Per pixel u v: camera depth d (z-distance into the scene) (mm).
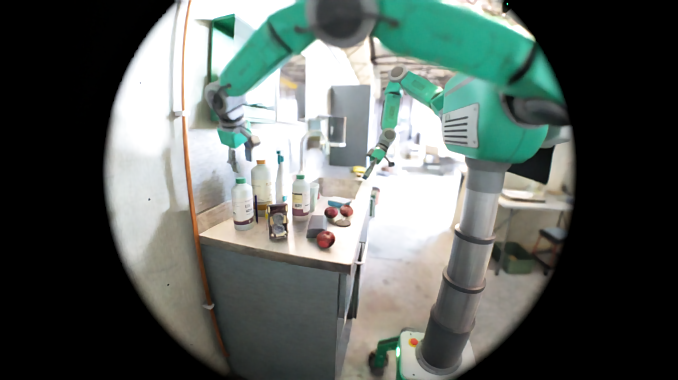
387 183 5407
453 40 250
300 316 638
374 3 238
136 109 450
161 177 544
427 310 1421
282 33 301
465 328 606
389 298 1552
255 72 369
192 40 586
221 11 679
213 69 679
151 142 506
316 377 689
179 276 606
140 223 482
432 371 642
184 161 621
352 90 2247
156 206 531
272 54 337
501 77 262
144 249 490
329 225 799
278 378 742
